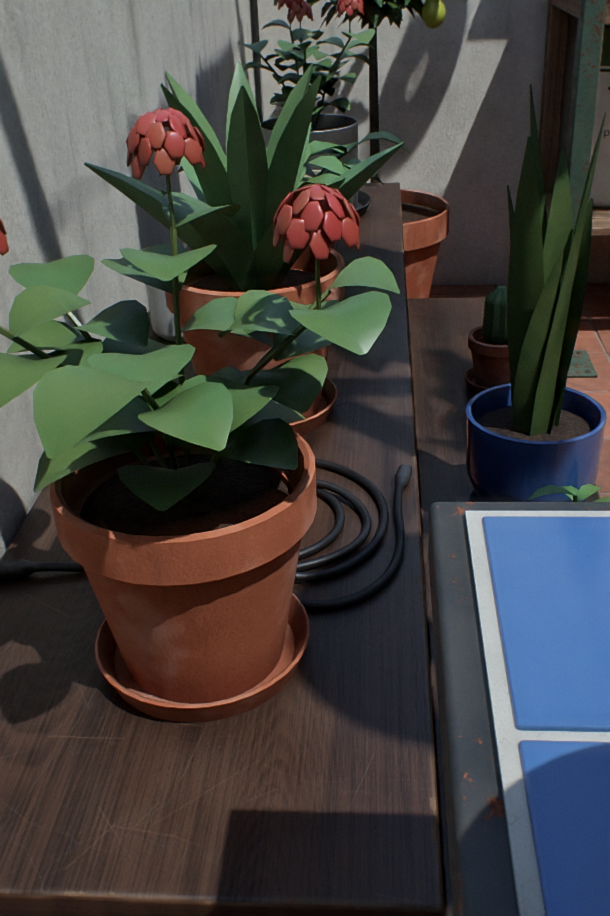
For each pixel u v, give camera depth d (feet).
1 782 1.973
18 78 2.874
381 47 7.845
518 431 3.942
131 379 1.648
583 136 6.289
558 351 3.727
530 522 1.068
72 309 1.741
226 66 6.665
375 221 5.468
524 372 3.766
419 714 2.091
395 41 7.816
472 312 6.340
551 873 0.679
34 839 1.845
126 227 4.073
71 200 3.358
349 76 5.387
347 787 1.924
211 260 3.109
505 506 1.123
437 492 4.392
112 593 1.964
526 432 3.925
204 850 1.807
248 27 7.751
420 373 5.535
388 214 5.585
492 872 0.697
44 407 1.472
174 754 2.019
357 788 1.921
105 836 1.845
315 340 1.787
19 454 2.875
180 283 1.963
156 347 2.123
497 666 0.874
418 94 7.999
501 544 1.033
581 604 0.939
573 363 7.110
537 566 0.996
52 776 1.981
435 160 8.247
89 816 1.888
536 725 0.804
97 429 1.767
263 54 7.933
